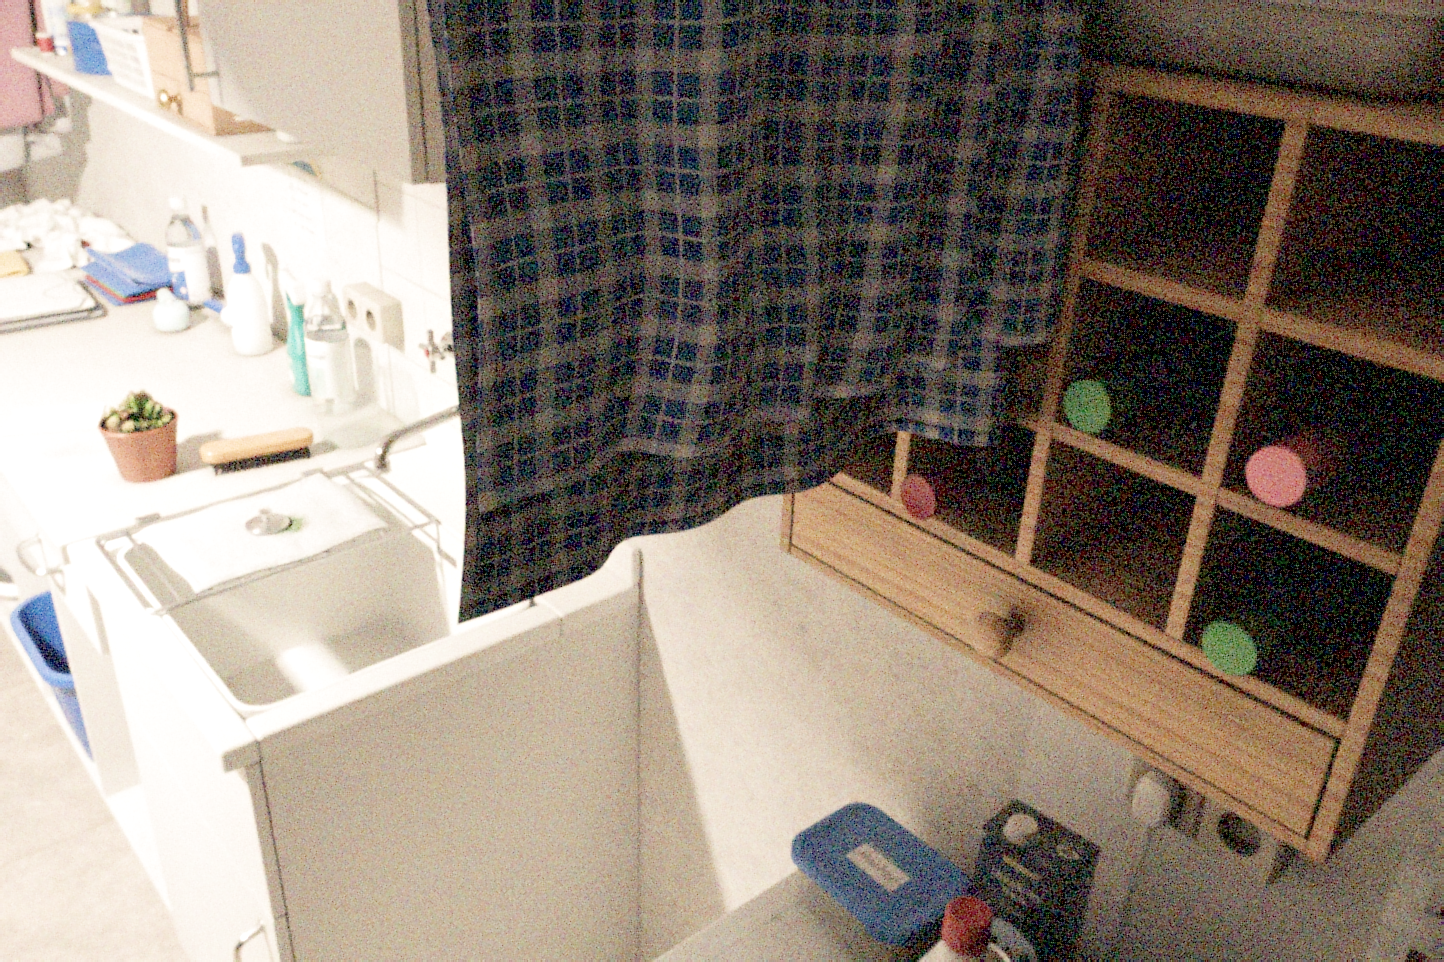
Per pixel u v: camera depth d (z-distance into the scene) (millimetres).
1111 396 692
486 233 485
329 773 1494
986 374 753
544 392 531
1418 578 627
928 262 678
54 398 2245
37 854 2442
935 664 1315
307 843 1512
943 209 663
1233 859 1036
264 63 1498
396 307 2077
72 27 2314
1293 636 690
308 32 1380
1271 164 842
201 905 1879
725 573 1568
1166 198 766
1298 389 723
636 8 494
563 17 470
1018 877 1090
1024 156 696
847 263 628
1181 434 764
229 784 1495
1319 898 1033
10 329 2534
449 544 1849
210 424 2165
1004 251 721
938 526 880
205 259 2686
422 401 2126
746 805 1682
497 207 485
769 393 623
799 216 586
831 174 596
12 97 2965
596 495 605
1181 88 653
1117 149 710
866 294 637
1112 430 766
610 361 549
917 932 1146
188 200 2791
